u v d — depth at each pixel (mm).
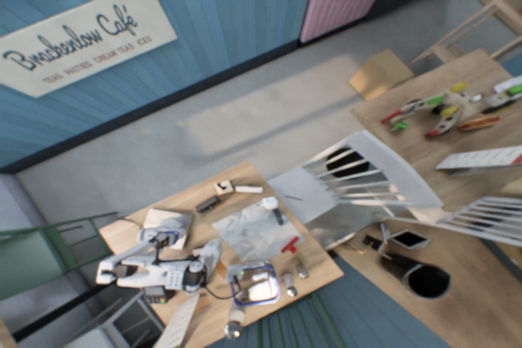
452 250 1198
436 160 520
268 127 1306
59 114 992
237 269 284
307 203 788
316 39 1367
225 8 859
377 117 537
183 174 1266
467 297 1162
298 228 498
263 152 1283
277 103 1328
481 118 506
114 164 1276
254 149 1286
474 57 560
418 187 383
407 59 1368
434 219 778
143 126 1310
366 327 597
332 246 1201
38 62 724
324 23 1206
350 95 1334
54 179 1264
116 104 1102
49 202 1245
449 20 1407
